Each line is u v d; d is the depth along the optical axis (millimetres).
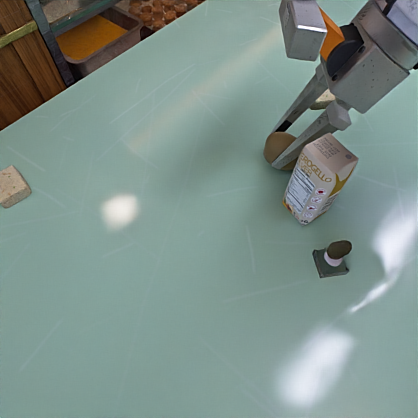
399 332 300
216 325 310
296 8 251
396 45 248
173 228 366
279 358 292
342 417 267
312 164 288
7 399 284
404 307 311
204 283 332
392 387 277
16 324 317
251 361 292
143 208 382
